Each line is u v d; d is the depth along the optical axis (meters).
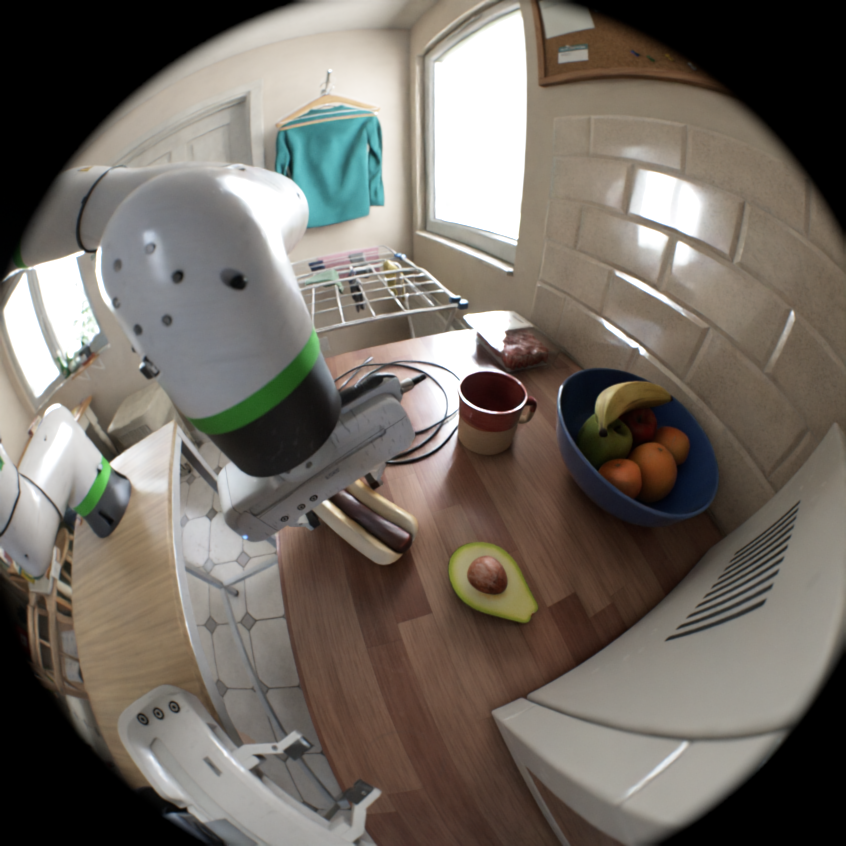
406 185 1.046
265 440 0.149
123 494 0.323
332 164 0.812
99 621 0.165
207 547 1.132
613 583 0.260
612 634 0.221
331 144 0.724
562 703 0.124
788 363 0.136
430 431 0.416
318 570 0.280
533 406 0.363
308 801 0.369
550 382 0.498
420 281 1.383
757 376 0.190
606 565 0.275
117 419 0.975
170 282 0.067
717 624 0.080
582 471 0.269
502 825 0.078
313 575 0.275
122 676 0.124
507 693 0.194
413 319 1.404
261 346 0.116
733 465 0.252
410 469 0.371
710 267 0.203
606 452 0.302
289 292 0.124
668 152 0.145
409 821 0.089
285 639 0.899
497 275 0.729
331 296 1.377
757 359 0.183
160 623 0.214
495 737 0.163
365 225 1.152
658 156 0.165
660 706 0.055
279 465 0.167
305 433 0.167
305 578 0.272
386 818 0.090
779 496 0.134
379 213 1.125
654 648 0.121
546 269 0.529
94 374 0.879
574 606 0.249
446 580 0.277
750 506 0.223
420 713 0.184
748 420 0.218
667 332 0.319
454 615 0.252
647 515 0.224
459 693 0.198
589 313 0.467
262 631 0.905
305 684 0.194
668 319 0.308
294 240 0.167
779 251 0.085
